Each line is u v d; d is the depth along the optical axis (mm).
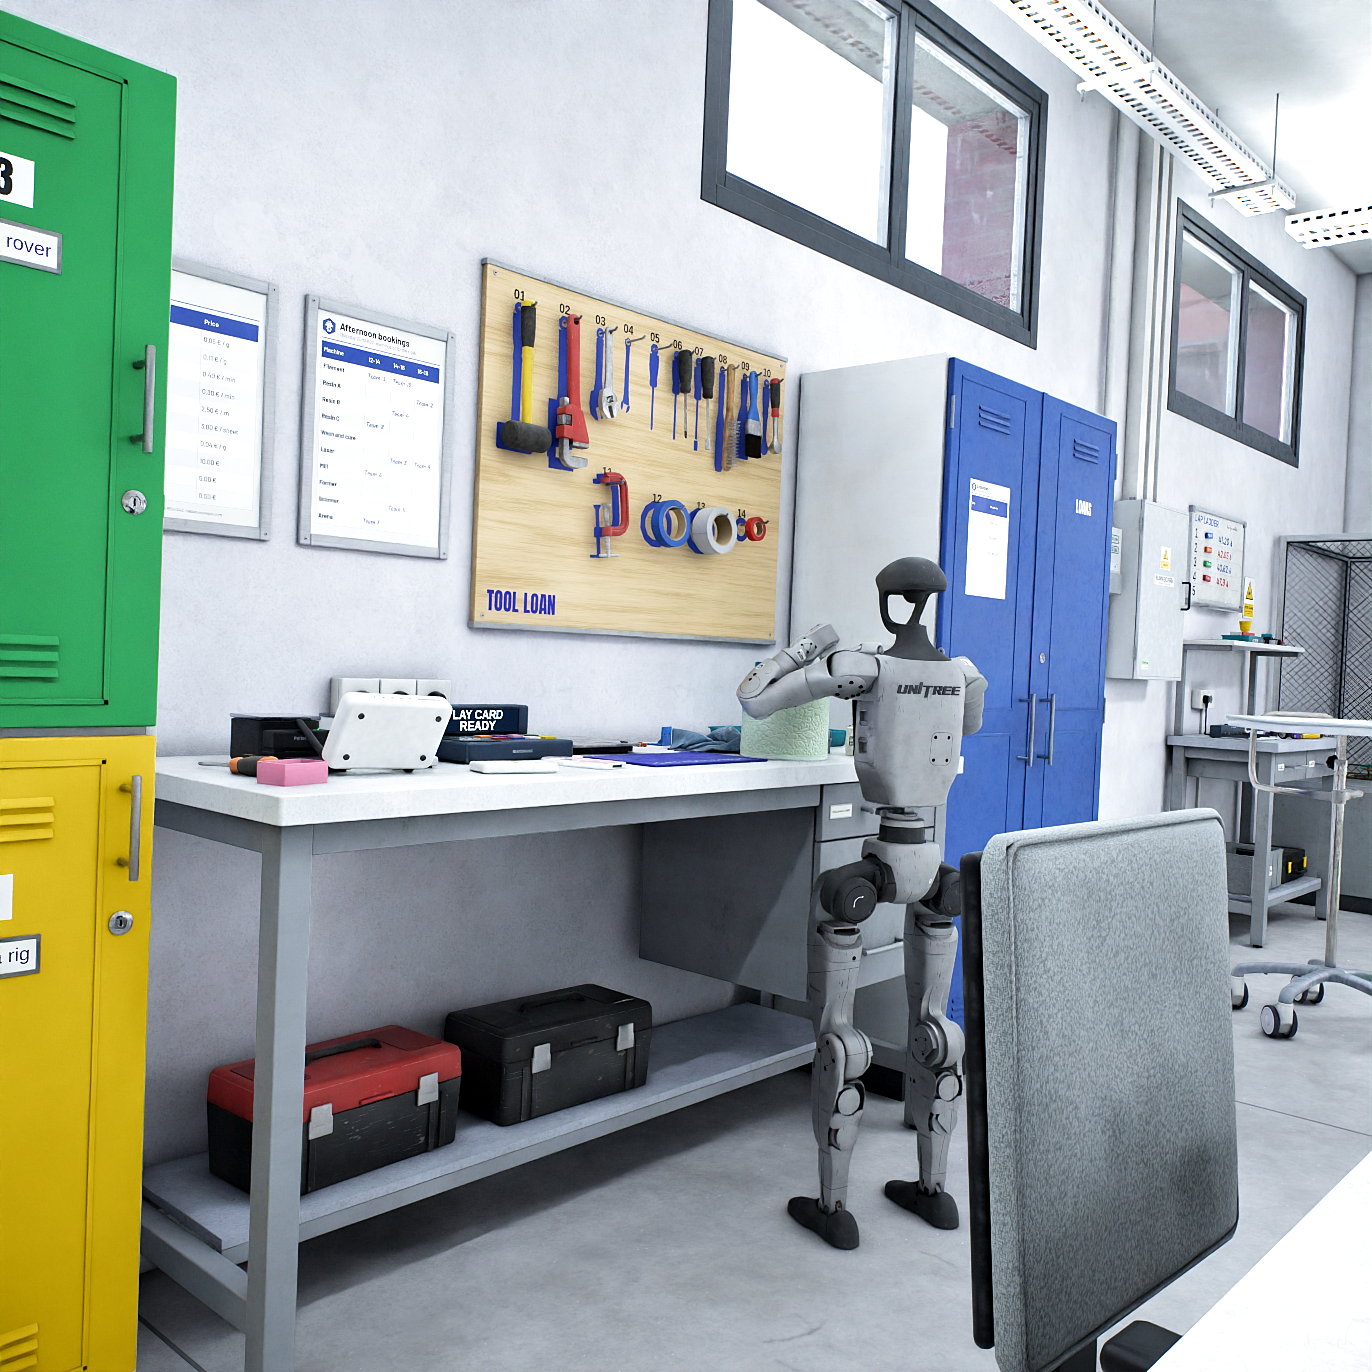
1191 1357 679
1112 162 4852
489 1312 2104
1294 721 3835
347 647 2441
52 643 1570
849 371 3342
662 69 3010
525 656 2776
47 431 1559
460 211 2592
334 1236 2351
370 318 2432
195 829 1881
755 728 2678
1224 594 5926
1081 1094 1033
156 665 1675
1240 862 5368
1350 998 4462
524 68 2699
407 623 2542
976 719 2628
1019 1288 974
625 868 3040
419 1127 2247
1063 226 4575
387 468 2484
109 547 1620
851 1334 2082
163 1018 2201
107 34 2056
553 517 2794
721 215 3190
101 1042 1643
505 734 2481
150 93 1634
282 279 2305
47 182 1546
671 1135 2918
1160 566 5032
